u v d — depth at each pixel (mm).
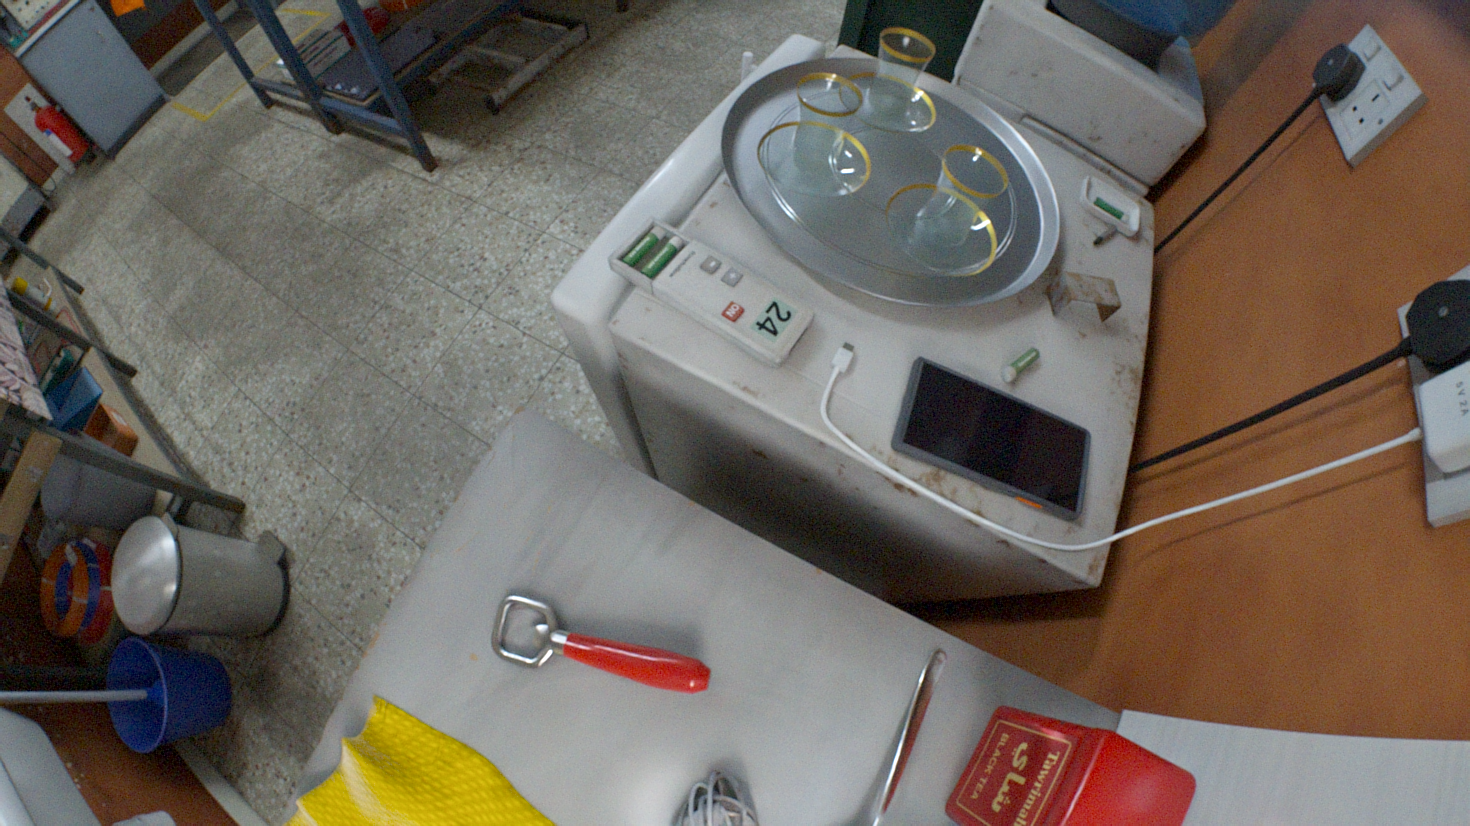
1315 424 241
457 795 252
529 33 1765
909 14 950
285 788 862
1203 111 475
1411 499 152
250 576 907
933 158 473
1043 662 433
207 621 774
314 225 1406
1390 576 151
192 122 1611
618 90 1674
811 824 271
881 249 425
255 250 1362
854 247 423
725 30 1855
